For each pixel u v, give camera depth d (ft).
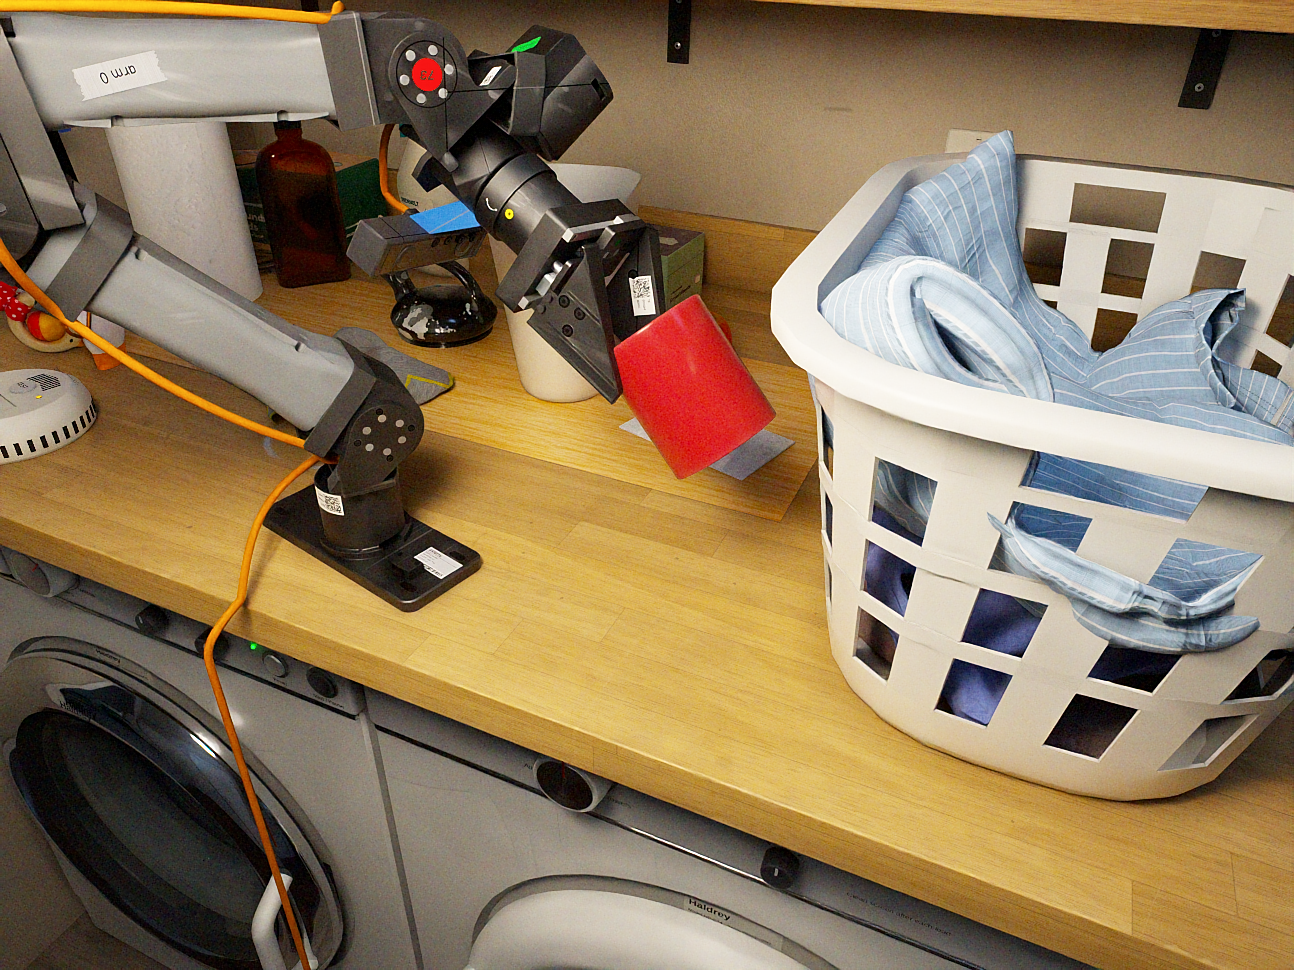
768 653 2.064
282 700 2.824
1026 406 1.260
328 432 2.064
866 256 2.012
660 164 3.946
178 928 3.885
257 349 1.923
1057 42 3.139
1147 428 1.213
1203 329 2.333
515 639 2.087
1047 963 1.963
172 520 2.456
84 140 3.976
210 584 2.231
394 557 2.233
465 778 2.605
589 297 1.908
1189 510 1.895
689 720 1.890
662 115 3.838
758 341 3.542
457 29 4.034
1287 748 1.858
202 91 1.654
